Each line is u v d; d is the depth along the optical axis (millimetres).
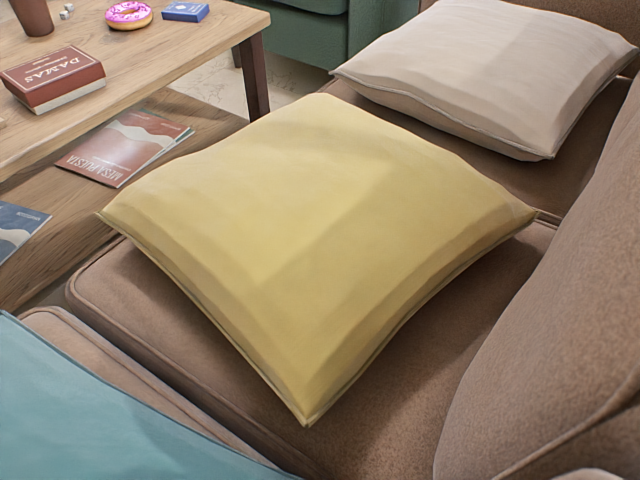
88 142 1362
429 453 510
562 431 267
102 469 389
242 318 527
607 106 940
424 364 569
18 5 1111
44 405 436
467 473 370
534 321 366
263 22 1220
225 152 659
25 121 927
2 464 390
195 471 405
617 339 245
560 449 255
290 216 566
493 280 659
